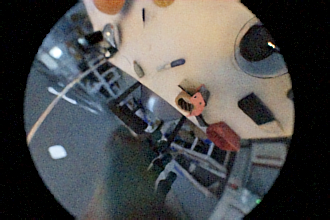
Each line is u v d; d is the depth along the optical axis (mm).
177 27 108
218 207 496
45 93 638
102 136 1990
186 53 153
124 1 70
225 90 155
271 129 74
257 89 85
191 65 173
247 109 115
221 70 127
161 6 75
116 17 132
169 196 1275
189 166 1998
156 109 915
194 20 79
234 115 181
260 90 80
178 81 254
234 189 519
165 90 352
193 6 57
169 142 478
